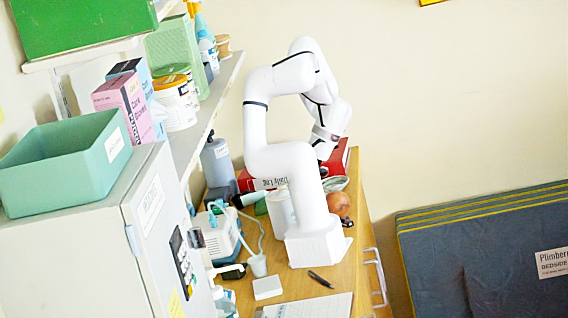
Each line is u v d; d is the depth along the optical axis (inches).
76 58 74.70
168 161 72.88
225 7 123.81
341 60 124.89
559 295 124.75
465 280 123.83
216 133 128.93
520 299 125.26
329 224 96.74
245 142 96.82
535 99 124.74
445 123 126.48
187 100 94.19
